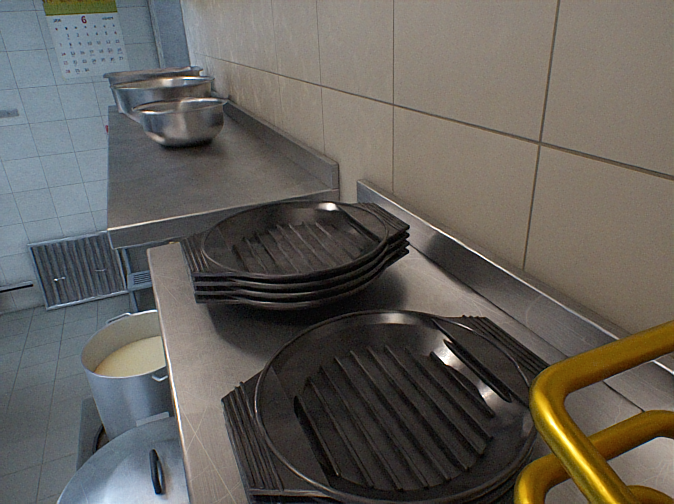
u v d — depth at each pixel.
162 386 1.459
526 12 0.314
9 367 2.740
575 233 0.314
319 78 0.662
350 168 0.627
